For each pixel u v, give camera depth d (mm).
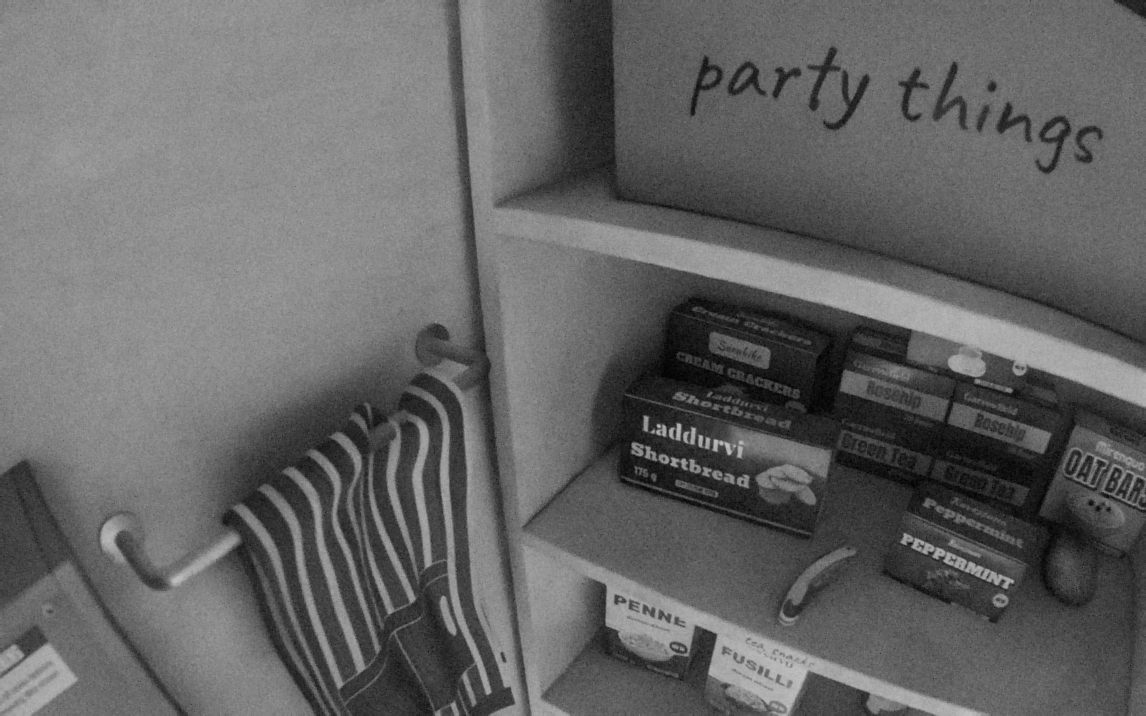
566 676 833
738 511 630
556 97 503
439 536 513
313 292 418
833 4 314
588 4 498
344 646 420
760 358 710
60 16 205
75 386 286
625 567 590
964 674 433
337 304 438
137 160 284
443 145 476
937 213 334
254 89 331
